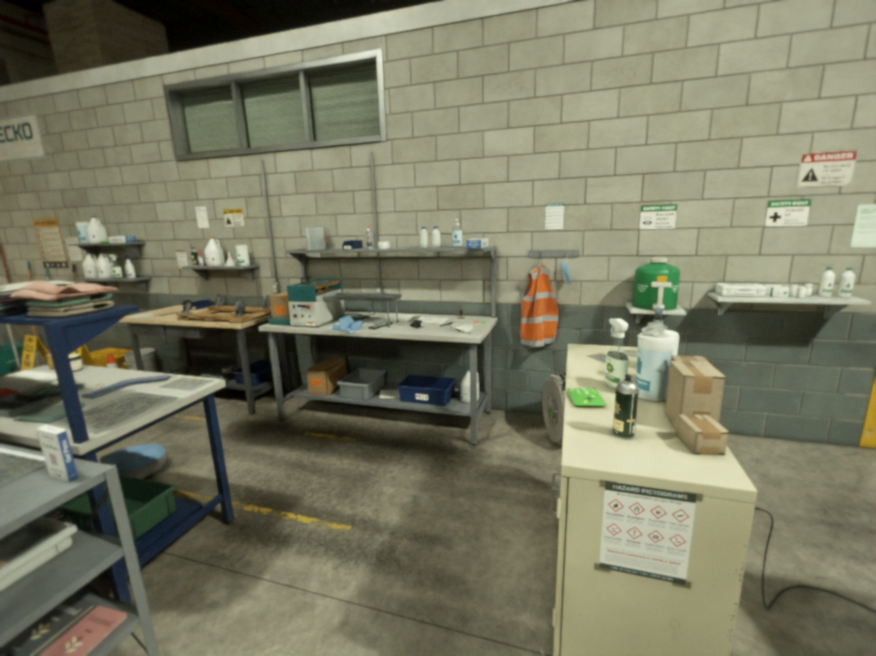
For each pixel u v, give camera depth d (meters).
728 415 3.379
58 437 1.230
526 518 2.510
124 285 5.043
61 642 1.347
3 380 2.441
